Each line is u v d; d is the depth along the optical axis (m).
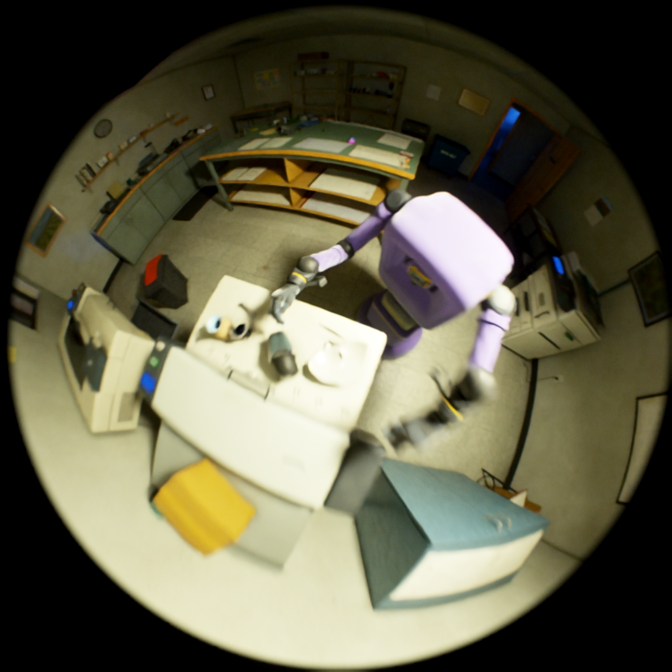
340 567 0.463
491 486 1.203
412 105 1.563
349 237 0.738
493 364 1.569
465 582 0.231
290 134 1.157
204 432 0.448
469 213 0.500
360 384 0.593
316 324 0.639
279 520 0.453
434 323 0.722
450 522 0.451
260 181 1.459
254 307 0.647
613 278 0.499
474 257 0.470
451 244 0.484
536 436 1.143
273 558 0.391
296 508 0.472
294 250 1.797
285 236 1.847
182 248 1.808
